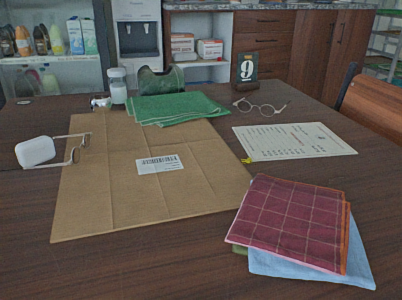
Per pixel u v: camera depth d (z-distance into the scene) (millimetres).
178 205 447
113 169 529
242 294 327
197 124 699
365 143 638
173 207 443
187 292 328
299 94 909
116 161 552
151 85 845
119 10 2029
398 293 331
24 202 456
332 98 2642
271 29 2228
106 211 434
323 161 572
